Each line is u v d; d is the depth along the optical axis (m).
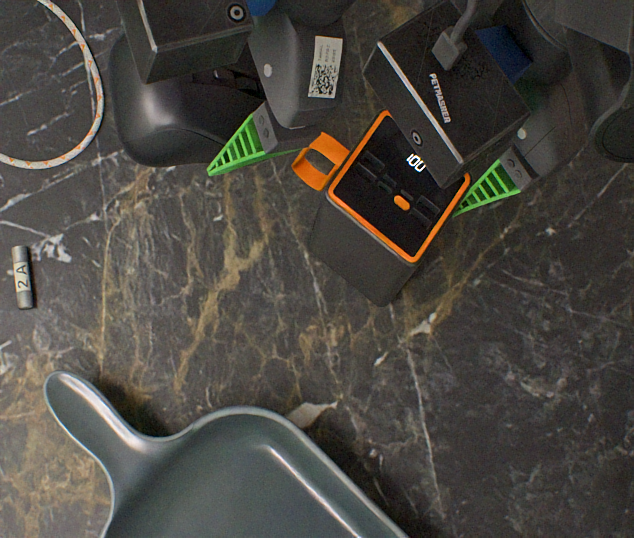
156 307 0.770
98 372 0.760
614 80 0.474
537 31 0.548
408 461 0.762
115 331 0.765
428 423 0.767
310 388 0.767
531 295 0.786
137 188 0.783
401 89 0.529
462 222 0.792
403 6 0.816
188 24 0.471
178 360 0.765
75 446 0.751
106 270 0.772
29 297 0.757
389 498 0.757
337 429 0.763
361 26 0.812
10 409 0.753
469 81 0.529
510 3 0.562
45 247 0.772
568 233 0.795
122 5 0.490
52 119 0.787
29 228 0.774
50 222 0.775
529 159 0.595
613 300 0.789
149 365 0.763
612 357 0.782
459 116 0.523
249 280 0.777
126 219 0.779
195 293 0.773
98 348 0.763
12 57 0.793
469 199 0.653
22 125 0.785
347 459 0.760
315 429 0.762
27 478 0.746
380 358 0.773
